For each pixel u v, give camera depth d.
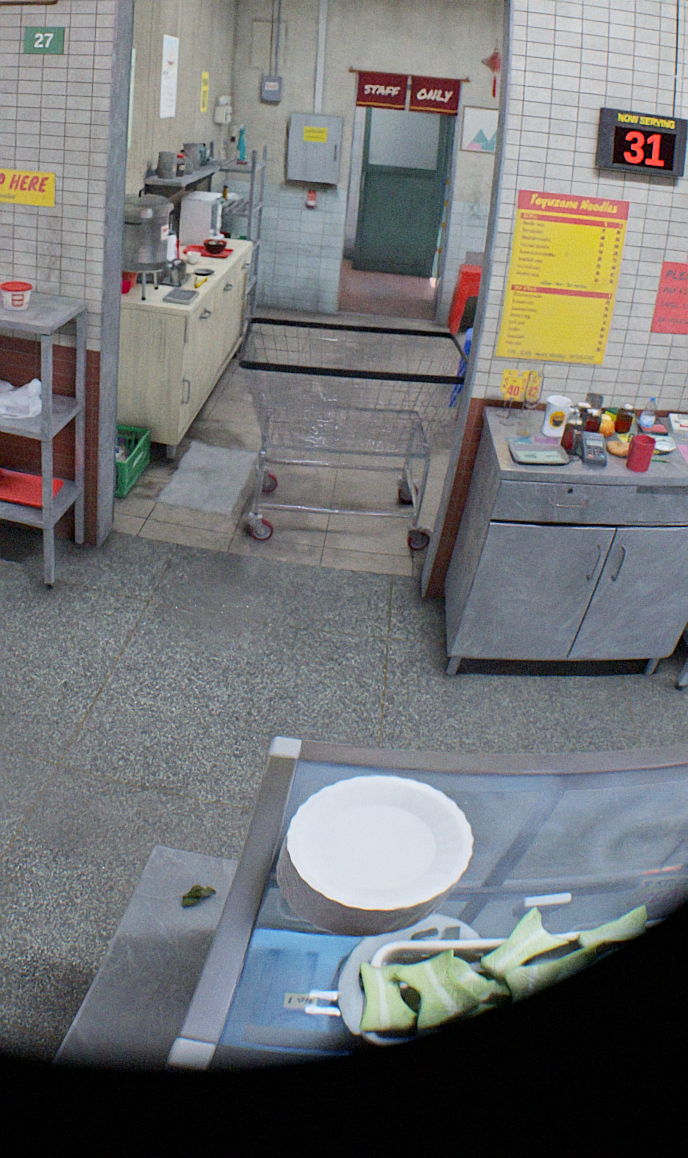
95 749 1.887
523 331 2.459
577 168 2.336
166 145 4.812
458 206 6.251
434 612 2.588
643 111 2.239
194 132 5.487
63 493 2.895
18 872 1.373
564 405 2.207
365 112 8.116
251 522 3.133
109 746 1.905
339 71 6.358
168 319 3.717
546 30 2.297
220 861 0.941
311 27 6.363
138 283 4.119
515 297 2.452
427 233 8.097
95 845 1.501
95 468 2.986
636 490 1.945
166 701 2.129
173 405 3.780
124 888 1.354
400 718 2.014
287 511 3.405
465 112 6.115
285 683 2.226
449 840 0.465
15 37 2.802
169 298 3.785
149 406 3.817
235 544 3.117
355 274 8.200
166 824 1.596
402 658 2.327
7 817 1.569
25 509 2.749
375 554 3.028
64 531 3.080
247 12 6.489
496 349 2.494
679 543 1.902
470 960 0.360
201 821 1.611
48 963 1.080
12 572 2.801
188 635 2.488
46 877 1.368
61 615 2.558
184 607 2.658
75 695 2.129
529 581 2.059
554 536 2.019
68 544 3.046
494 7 5.913
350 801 0.532
